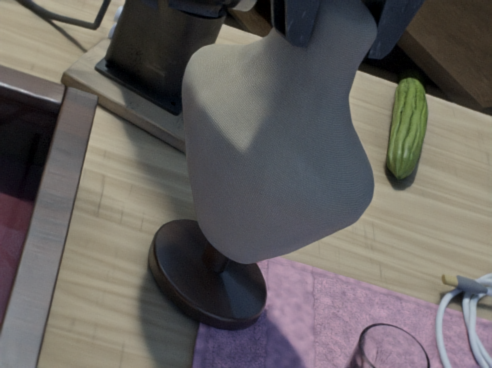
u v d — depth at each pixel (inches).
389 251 37.75
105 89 37.84
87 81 37.80
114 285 31.58
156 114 37.84
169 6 36.40
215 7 36.86
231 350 31.12
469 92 75.88
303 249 36.07
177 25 36.86
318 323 33.35
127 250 32.90
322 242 36.74
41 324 24.76
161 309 31.55
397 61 99.81
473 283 36.92
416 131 41.79
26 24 39.99
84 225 33.03
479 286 36.97
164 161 36.87
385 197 40.16
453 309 36.63
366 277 36.19
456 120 46.57
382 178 41.05
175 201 35.49
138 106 37.80
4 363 23.55
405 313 35.26
